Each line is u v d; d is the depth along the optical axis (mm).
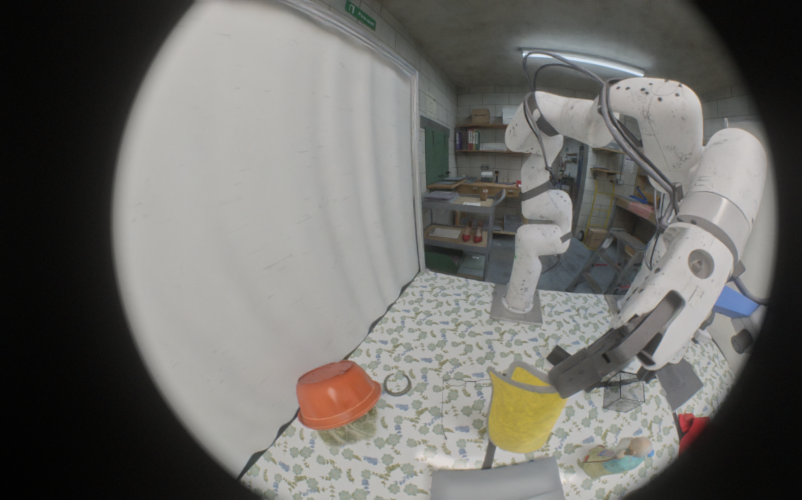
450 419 242
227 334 120
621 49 700
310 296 294
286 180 231
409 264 718
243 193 165
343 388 197
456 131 2594
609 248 2245
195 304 84
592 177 2310
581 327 434
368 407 190
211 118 91
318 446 129
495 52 1401
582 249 2312
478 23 950
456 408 267
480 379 337
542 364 349
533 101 271
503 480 89
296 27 139
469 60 1630
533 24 840
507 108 2438
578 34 779
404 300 627
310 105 242
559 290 1561
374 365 367
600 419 156
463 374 355
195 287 88
